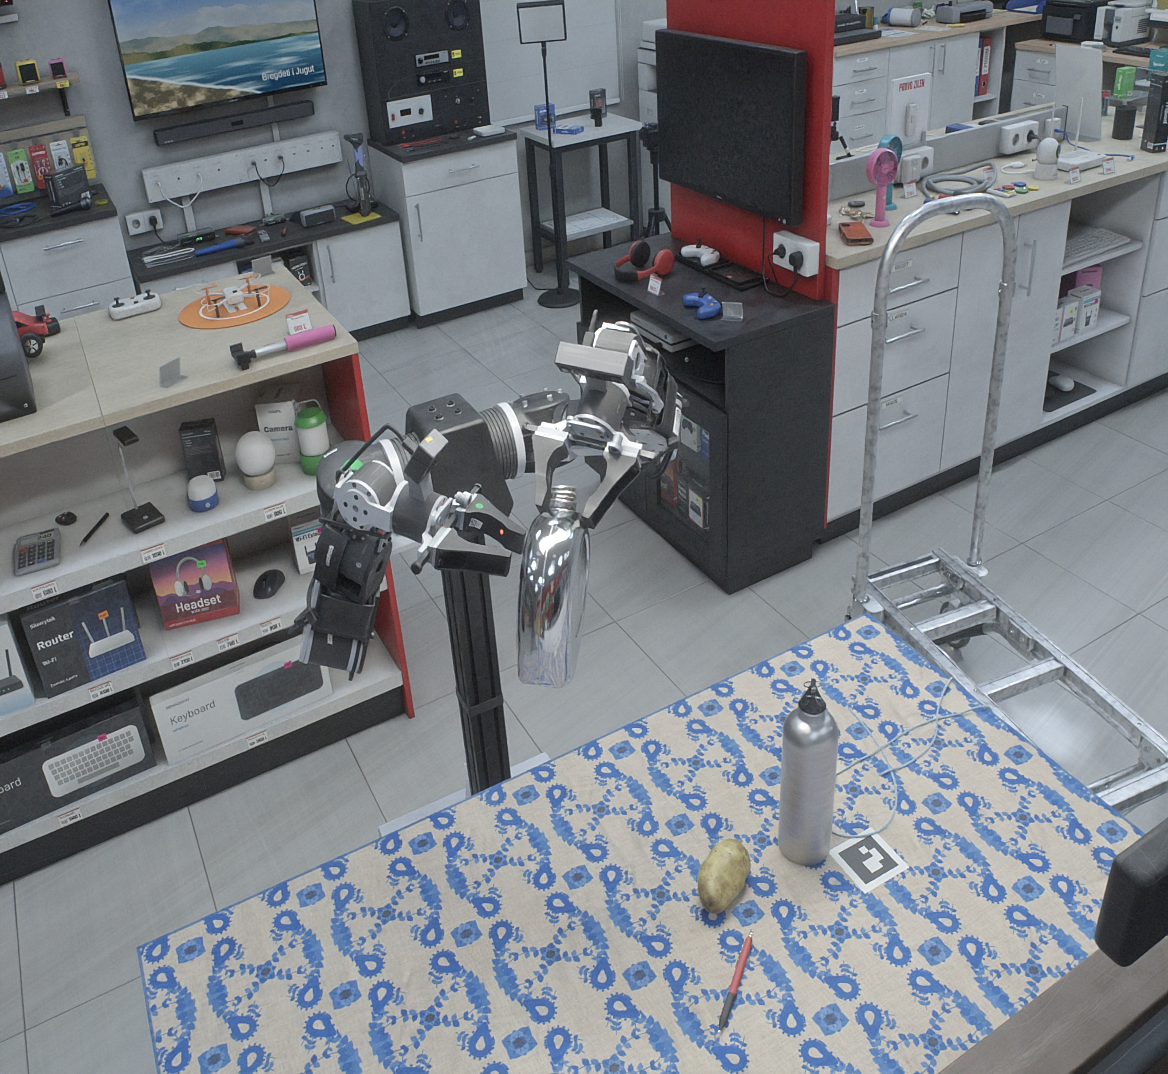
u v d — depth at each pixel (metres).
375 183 5.507
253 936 1.368
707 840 1.442
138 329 2.675
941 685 1.661
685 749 1.592
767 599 3.297
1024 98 6.634
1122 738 2.668
